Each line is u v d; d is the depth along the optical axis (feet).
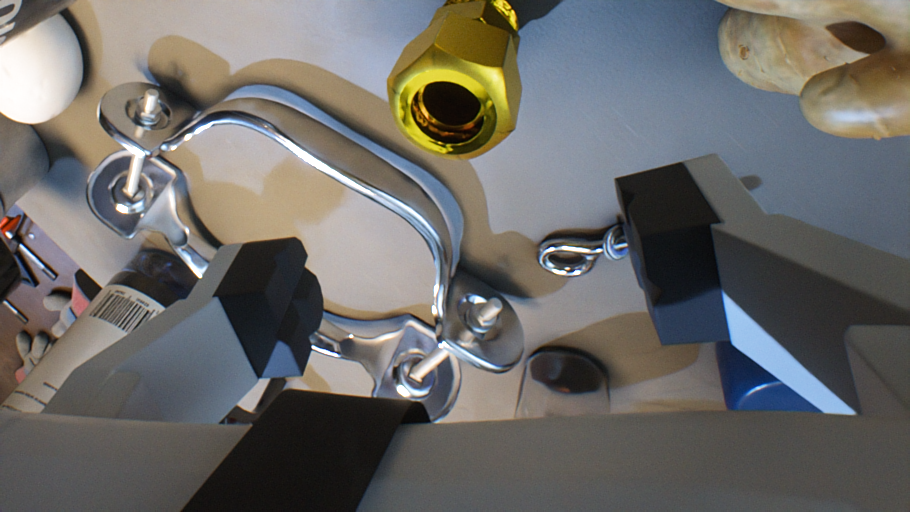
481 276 0.810
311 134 0.758
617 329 0.740
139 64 0.944
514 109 0.482
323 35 0.758
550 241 0.713
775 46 0.415
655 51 0.572
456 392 0.839
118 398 0.229
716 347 0.673
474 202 0.761
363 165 0.741
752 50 0.442
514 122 0.476
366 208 0.854
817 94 0.323
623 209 0.250
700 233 0.204
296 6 0.758
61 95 0.944
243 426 0.168
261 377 0.298
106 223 0.929
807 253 0.170
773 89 0.453
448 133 0.512
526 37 0.634
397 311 0.924
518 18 0.629
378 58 0.735
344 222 0.887
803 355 0.179
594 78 0.616
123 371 0.252
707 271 0.207
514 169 0.711
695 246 0.206
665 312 0.217
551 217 0.715
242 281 0.295
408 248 0.851
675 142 0.600
